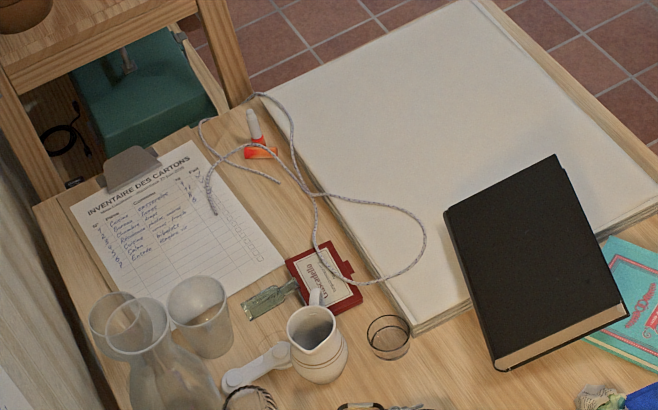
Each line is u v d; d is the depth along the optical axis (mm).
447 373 1342
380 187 1513
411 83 1635
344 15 3005
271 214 1556
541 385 1310
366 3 3022
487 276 1335
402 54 1679
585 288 1259
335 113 1621
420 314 1367
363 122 1599
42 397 897
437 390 1329
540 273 1300
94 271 1543
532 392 1306
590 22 2823
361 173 1536
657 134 2543
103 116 1808
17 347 898
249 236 1529
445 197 1482
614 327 1318
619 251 1391
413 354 1367
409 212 1470
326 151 1574
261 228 1537
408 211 1471
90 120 1859
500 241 1353
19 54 1547
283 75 2890
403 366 1359
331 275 1451
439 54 1665
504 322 1289
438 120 1577
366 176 1531
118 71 1876
